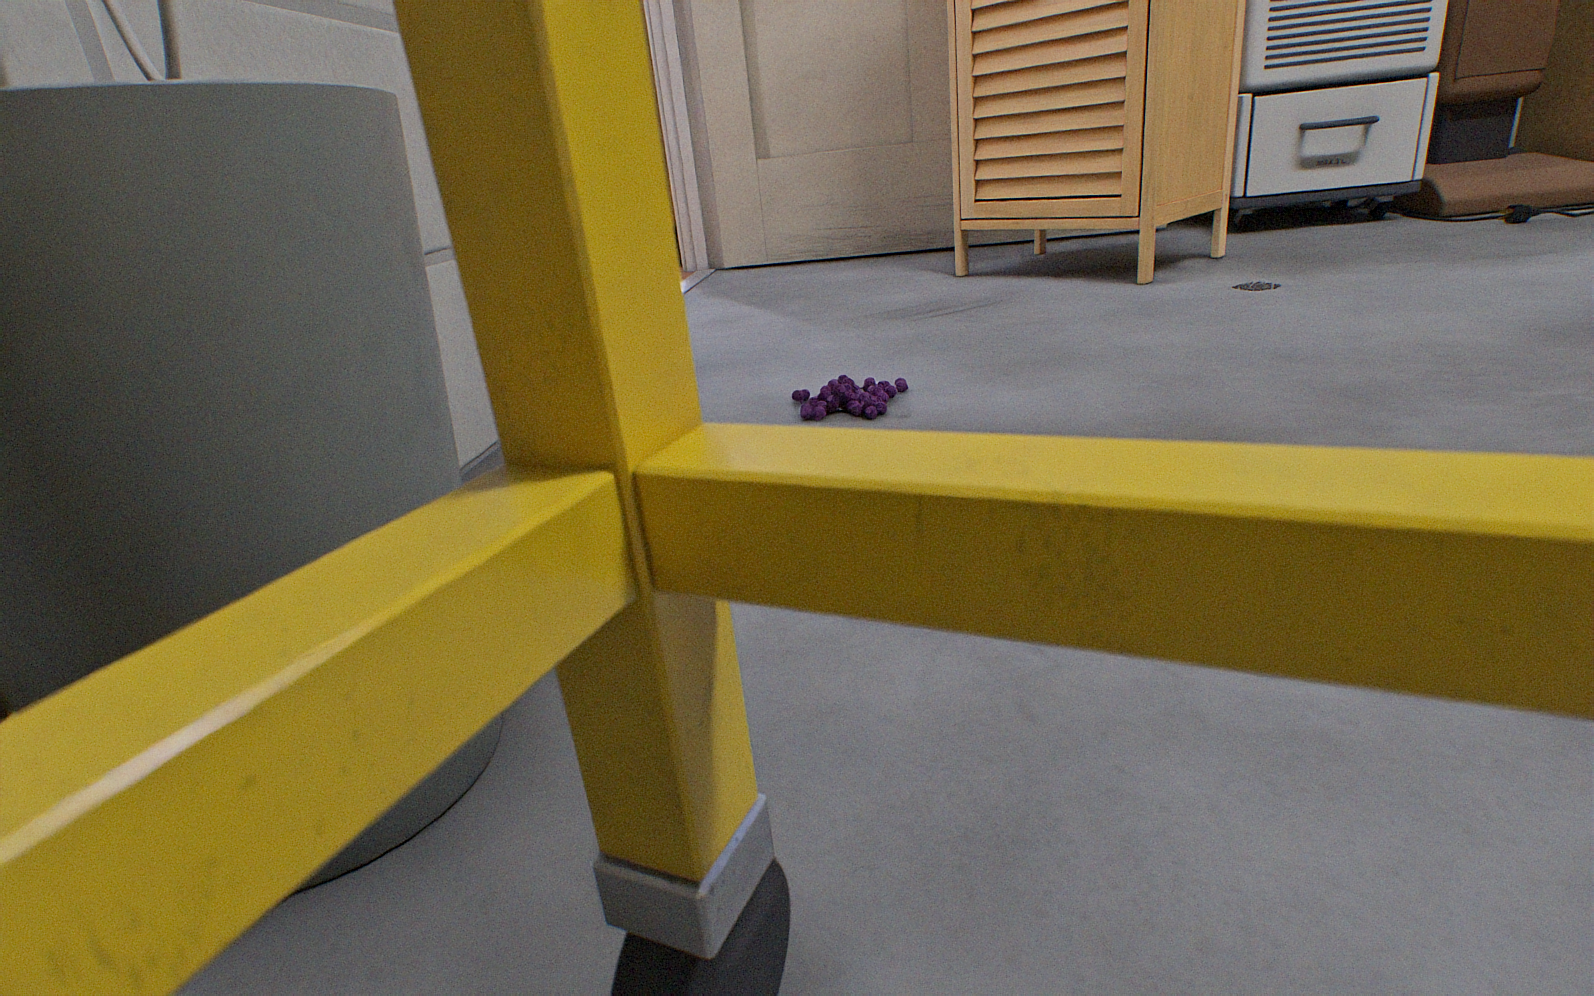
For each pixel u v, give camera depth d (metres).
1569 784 0.343
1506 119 1.781
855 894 0.329
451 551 0.148
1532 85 1.727
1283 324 1.058
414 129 0.790
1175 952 0.293
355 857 0.365
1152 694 0.422
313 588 0.140
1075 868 0.329
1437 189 1.698
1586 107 1.727
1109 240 1.888
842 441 0.181
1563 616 0.120
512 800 0.398
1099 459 0.157
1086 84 1.357
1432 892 0.304
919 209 1.972
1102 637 0.151
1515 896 0.299
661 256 0.186
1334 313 1.083
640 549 0.187
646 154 0.178
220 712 0.109
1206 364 0.934
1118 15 1.284
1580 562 0.117
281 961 0.328
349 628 0.126
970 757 0.393
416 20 0.158
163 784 0.103
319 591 0.139
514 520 0.159
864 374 1.044
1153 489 0.142
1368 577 0.129
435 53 0.159
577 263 0.164
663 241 0.186
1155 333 1.083
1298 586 0.134
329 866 0.359
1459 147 1.810
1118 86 1.319
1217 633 0.142
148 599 0.292
